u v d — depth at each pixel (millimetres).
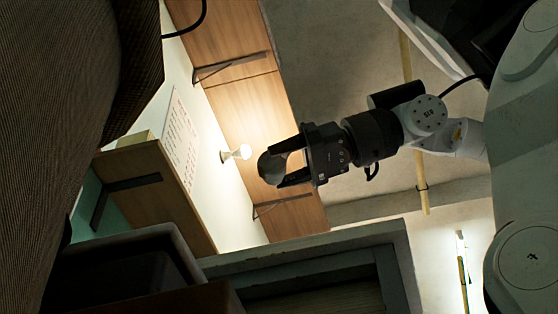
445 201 3869
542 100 659
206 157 2195
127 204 1360
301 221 2898
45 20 195
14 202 159
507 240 548
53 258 213
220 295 266
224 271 873
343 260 837
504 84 706
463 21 848
